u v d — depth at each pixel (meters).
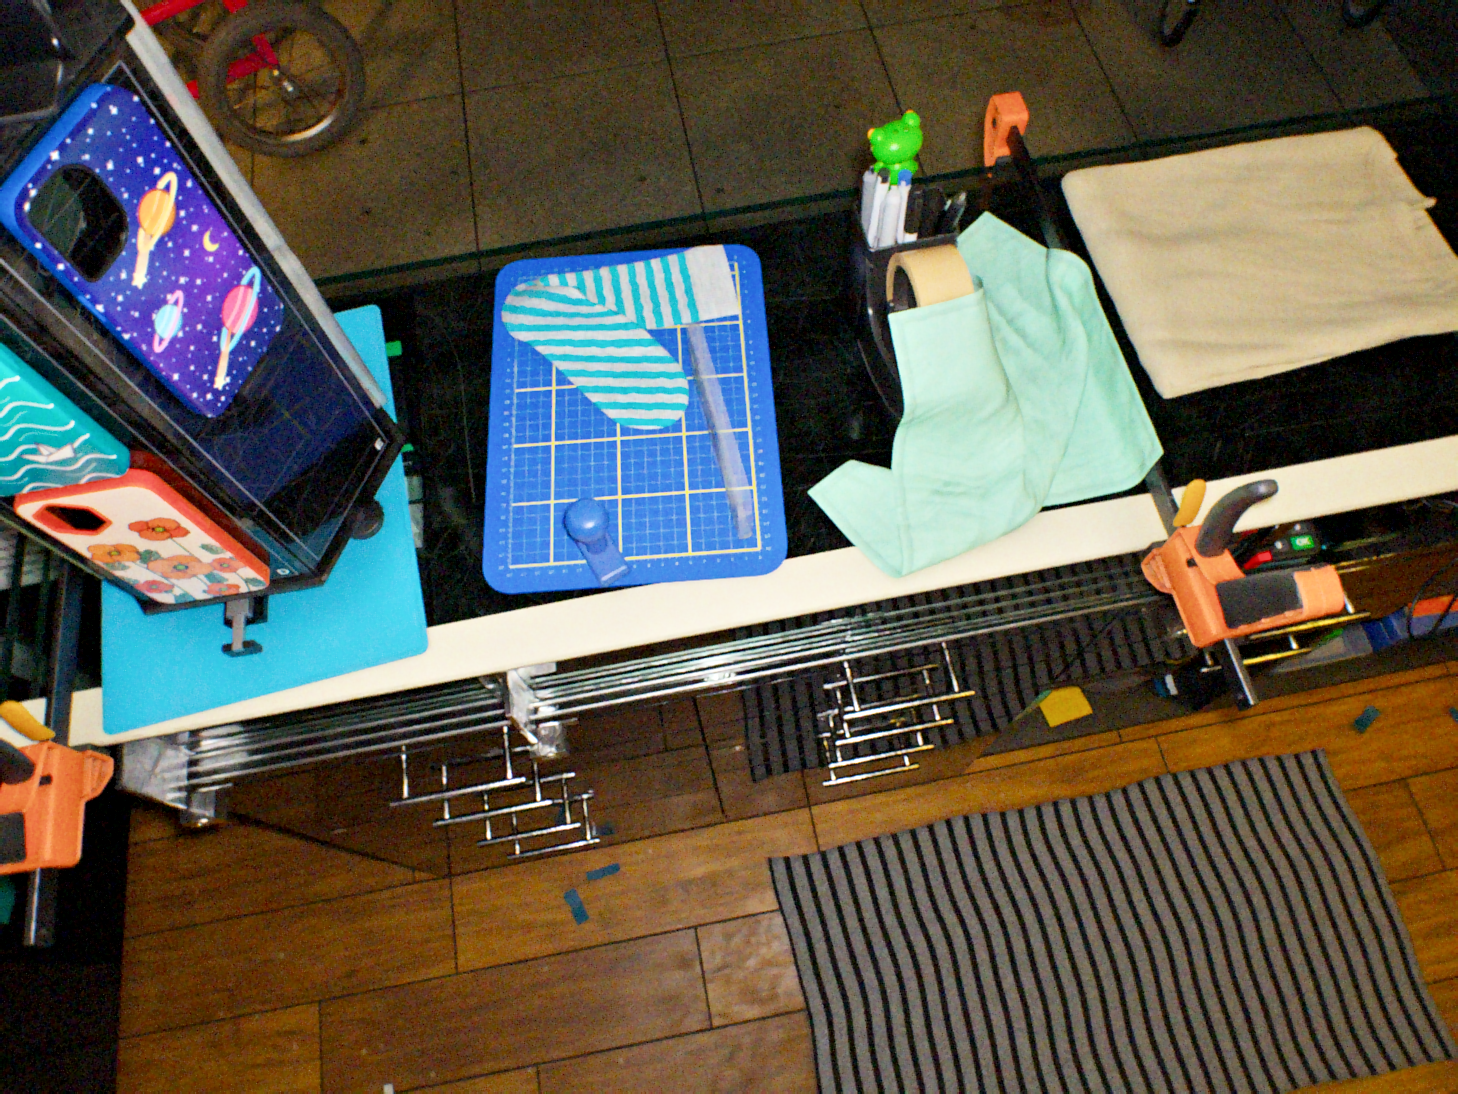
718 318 0.778
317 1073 1.461
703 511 0.709
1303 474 0.709
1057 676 1.056
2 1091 1.240
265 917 1.555
